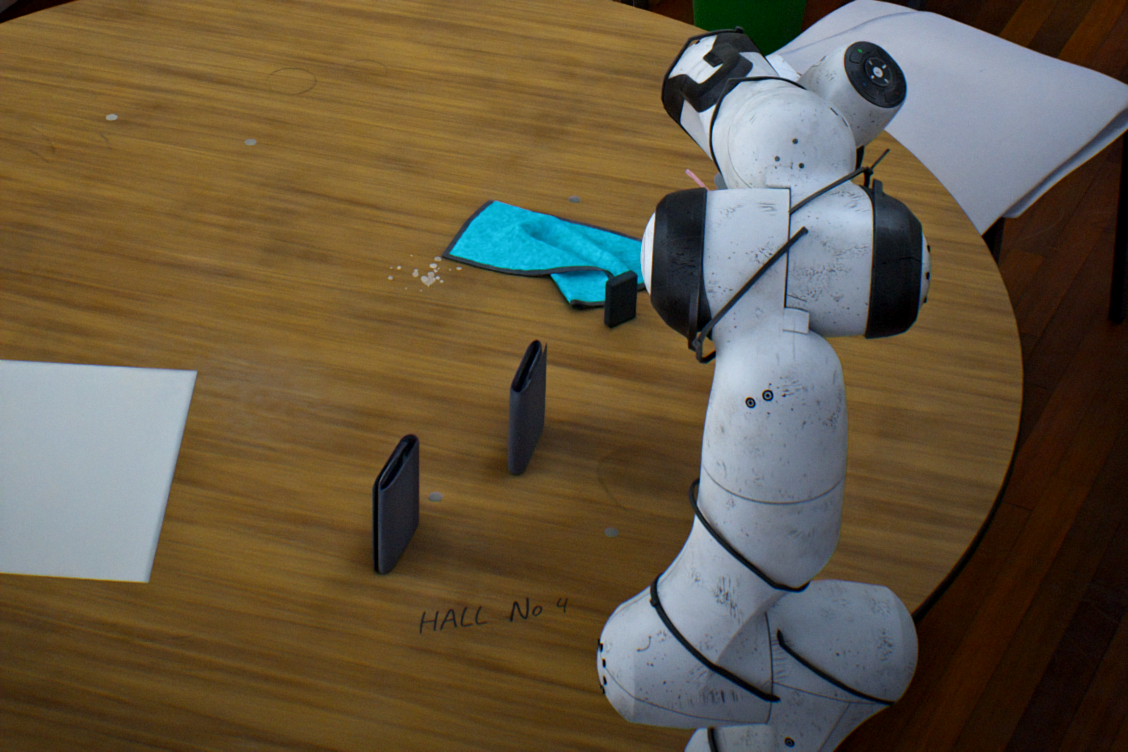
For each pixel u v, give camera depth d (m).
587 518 2.627
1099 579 3.632
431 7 3.491
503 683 2.426
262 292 2.946
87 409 2.763
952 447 2.725
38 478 2.666
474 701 2.406
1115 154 4.584
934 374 2.831
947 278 2.982
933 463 2.703
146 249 3.014
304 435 2.733
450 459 2.703
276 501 2.643
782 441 1.958
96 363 2.831
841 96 2.396
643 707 2.067
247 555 2.573
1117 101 3.775
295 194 3.113
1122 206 4.032
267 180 3.138
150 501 2.639
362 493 2.656
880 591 2.113
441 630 2.487
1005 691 3.442
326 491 2.658
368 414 2.764
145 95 3.296
